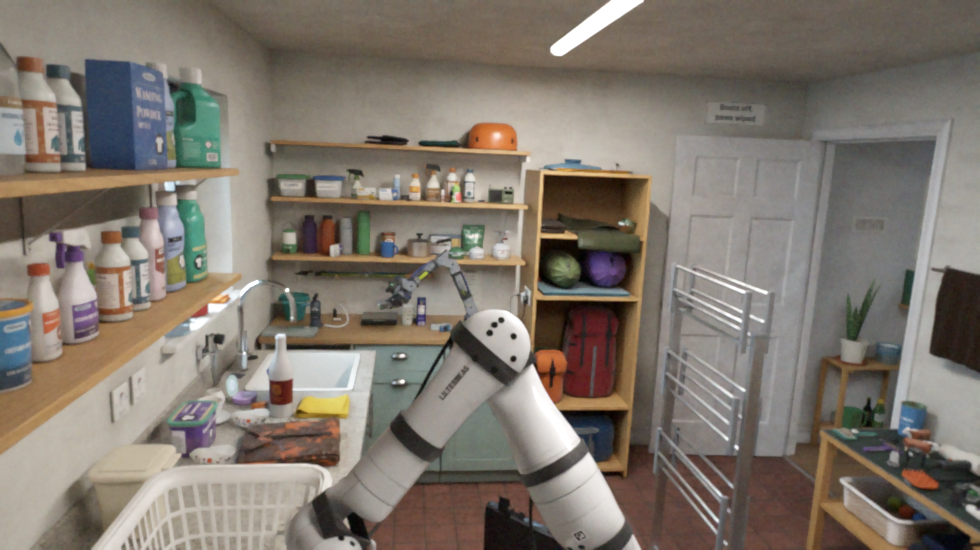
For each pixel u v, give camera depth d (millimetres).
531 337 3523
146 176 1252
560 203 3886
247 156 3083
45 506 1382
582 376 3795
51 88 1152
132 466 1473
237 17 2733
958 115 2885
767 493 3678
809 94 3956
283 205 3720
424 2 2331
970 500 2393
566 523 769
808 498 3641
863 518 2870
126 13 1728
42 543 1345
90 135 1385
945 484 2517
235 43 2826
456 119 3752
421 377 3451
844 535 3280
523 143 3824
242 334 2631
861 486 3027
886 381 4346
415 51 3398
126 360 1179
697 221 3864
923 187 4185
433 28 2784
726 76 3803
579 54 3273
